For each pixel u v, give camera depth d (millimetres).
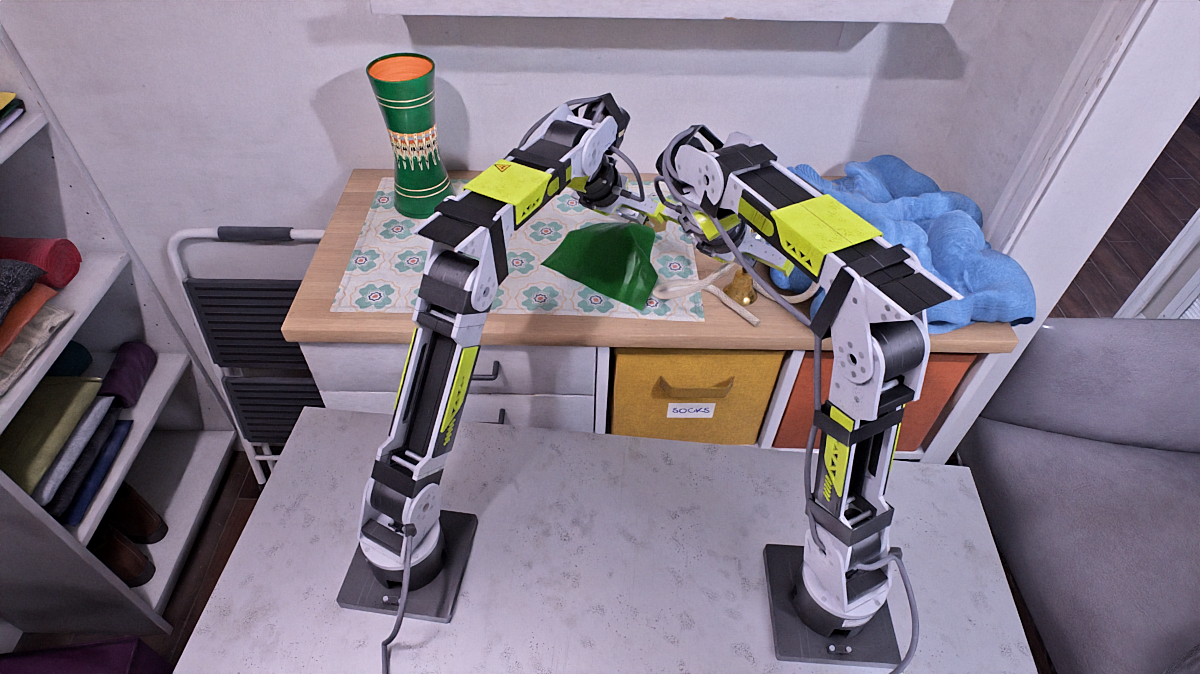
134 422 1541
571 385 1120
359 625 824
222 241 1459
